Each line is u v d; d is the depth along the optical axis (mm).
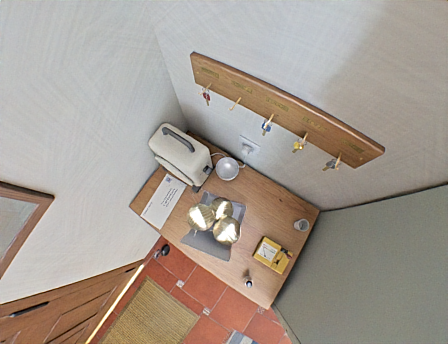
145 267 1394
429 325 142
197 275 1364
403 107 216
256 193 741
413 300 185
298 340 352
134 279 1352
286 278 641
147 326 1189
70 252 539
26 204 325
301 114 352
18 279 365
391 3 139
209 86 466
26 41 209
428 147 228
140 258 1282
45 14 211
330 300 357
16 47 200
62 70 286
